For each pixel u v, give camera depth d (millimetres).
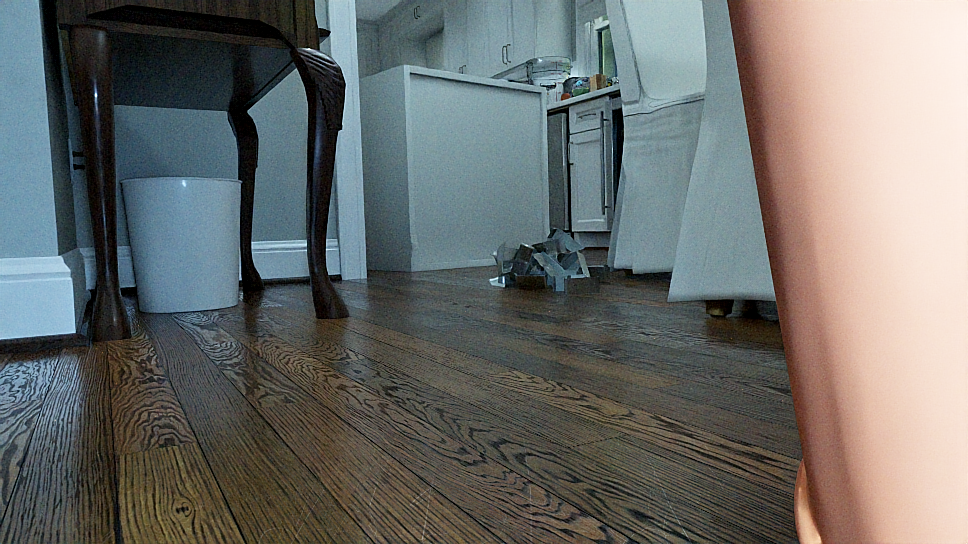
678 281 1183
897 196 72
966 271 64
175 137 2041
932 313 70
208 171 2087
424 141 2630
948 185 64
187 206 1439
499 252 1788
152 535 379
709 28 1150
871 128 75
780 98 100
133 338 1109
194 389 729
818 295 98
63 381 795
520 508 397
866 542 97
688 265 1171
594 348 894
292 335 1086
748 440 507
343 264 2269
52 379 808
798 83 92
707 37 1158
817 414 110
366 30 7661
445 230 2709
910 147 68
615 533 362
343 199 2270
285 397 681
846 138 80
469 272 2456
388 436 542
